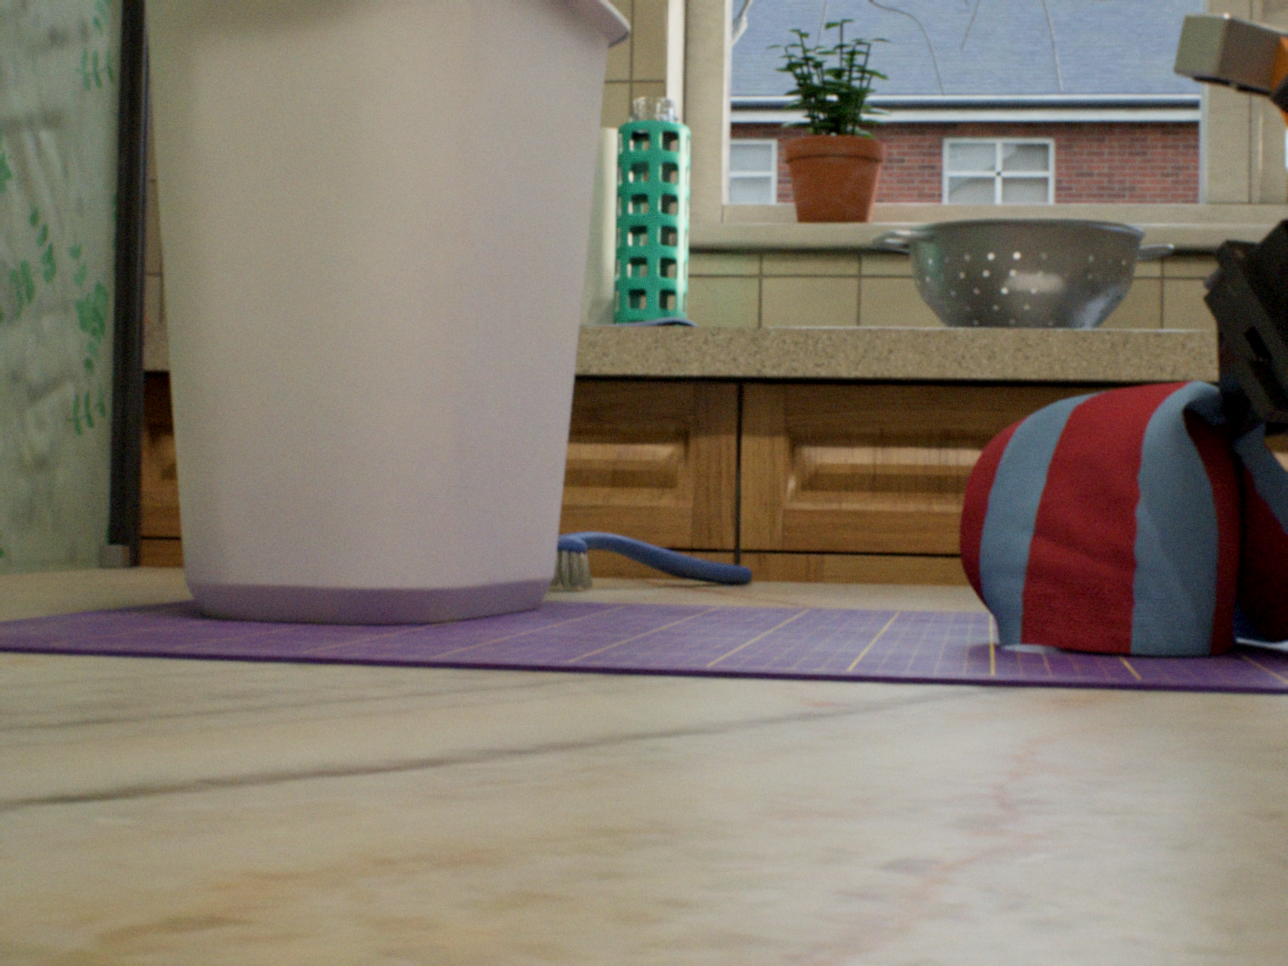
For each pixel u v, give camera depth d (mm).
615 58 2310
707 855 343
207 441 918
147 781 417
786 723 554
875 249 2266
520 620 972
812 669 711
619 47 2310
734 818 384
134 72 1636
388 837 355
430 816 379
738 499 1731
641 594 1329
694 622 983
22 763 441
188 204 914
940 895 311
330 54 888
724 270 2291
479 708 579
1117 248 1827
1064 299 1821
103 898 295
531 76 976
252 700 589
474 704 590
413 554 912
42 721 523
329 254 894
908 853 348
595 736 515
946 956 268
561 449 1077
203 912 287
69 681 636
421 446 909
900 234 1844
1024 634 825
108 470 1630
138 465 1644
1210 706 624
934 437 1695
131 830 356
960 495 1694
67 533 1549
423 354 905
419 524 912
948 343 1651
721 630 924
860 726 550
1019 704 620
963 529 895
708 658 753
